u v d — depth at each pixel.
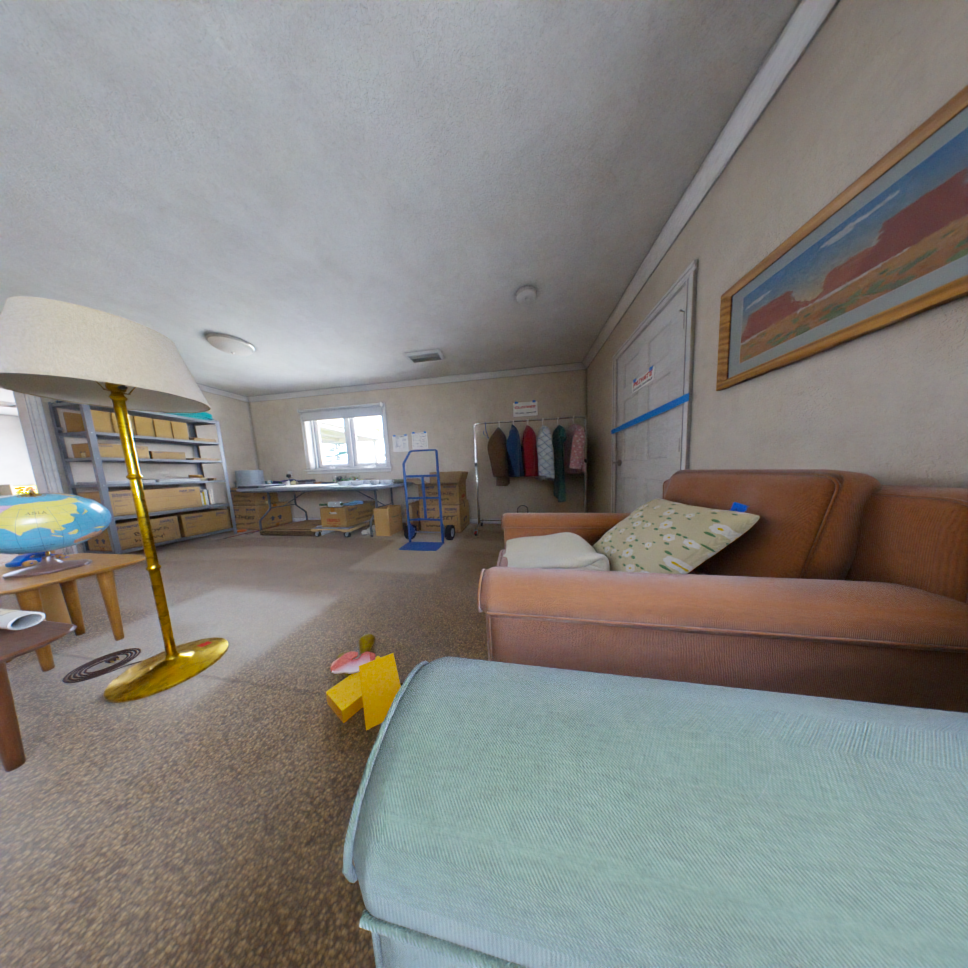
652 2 0.599
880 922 0.118
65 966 0.336
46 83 0.693
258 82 0.702
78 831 0.466
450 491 2.613
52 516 0.861
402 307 1.673
